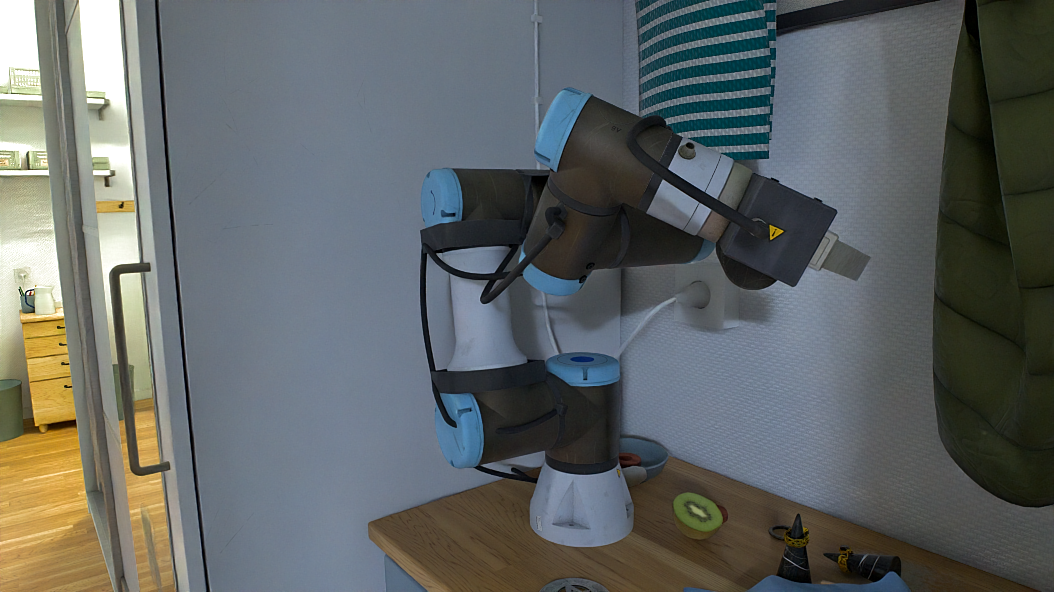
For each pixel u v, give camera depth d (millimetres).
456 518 840
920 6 707
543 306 963
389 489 863
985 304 602
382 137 802
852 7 748
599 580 699
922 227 730
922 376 746
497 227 724
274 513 771
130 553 1711
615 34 1015
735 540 776
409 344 857
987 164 587
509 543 777
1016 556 685
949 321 628
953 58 687
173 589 790
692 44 824
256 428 748
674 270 1013
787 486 897
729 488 916
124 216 783
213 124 684
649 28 887
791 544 676
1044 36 490
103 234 976
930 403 742
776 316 885
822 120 808
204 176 685
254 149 712
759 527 806
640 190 487
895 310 763
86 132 1517
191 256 686
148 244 688
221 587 742
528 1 909
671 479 949
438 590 700
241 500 746
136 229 719
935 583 677
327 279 780
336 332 794
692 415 1014
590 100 492
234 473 738
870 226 776
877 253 773
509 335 733
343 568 834
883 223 764
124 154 738
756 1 776
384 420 847
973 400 616
